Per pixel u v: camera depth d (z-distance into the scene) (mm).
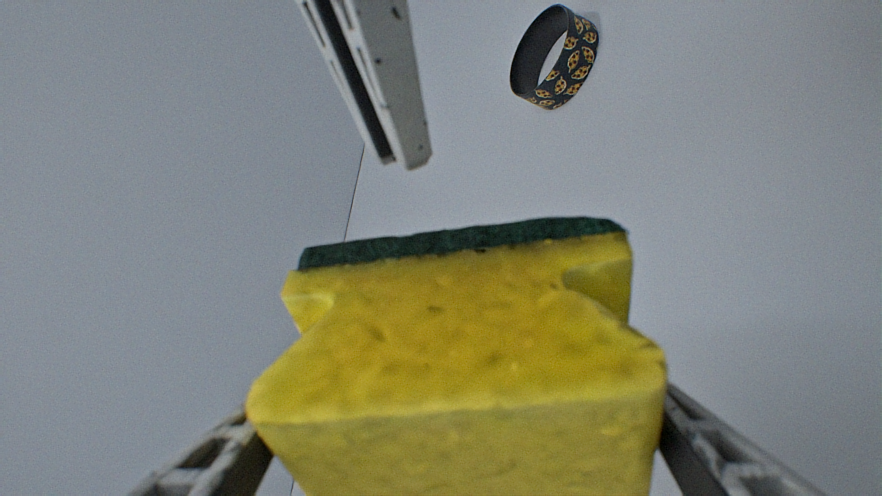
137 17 662
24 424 548
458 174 471
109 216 614
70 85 614
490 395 78
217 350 649
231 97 704
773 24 228
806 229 193
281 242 708
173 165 656
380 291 100
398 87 92
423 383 82
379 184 674
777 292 197
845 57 197
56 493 552
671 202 252
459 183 465
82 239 597
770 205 208
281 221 713
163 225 641
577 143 329
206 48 698
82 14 632
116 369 595
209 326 649
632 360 79
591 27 337
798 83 211
